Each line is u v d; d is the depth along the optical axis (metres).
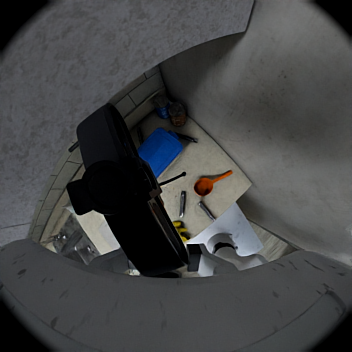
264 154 0.342
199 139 0.594
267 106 0.209
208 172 0.580
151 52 0.080
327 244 0.223
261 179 0.464
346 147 0.089
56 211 0.550
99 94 0.084
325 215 0.205
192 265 0.079
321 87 0.080
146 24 0.051
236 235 0.647
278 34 0.070
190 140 0.585
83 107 0.081
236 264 0.348
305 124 0.153
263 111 0.229
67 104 0.066
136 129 0.621
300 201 0.299
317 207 0.229
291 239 0.521
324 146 0.136
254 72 0.167
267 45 0.100
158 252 0.061
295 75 0.106
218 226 0.660
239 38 0.123
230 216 0.659
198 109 0.483
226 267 0.060
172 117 0.522
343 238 0.141
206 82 0.306
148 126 0.617
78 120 0.087
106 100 0.095
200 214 0.568
